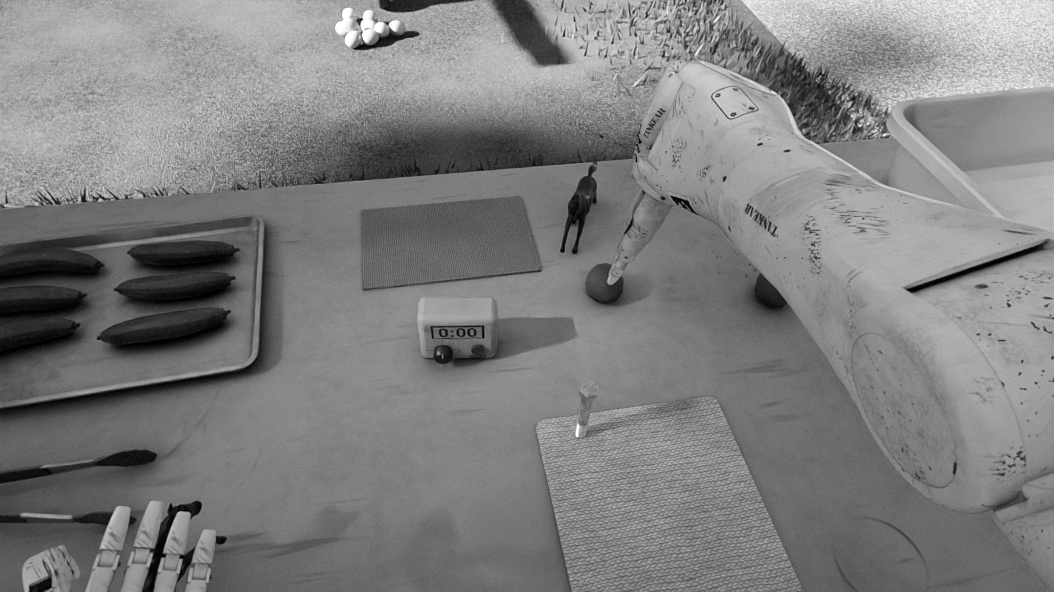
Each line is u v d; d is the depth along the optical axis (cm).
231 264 85.9
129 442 68.1
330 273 85.8
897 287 26.0
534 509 64.9
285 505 64.2
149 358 75.2
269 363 75.6
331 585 59.3
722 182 41.8
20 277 82.8
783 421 73.2
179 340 77.1
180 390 72.6
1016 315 23.2
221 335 77.9
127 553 60.4
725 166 42.0
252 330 78.3
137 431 69.0
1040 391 22.0
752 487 67.1
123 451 64.1
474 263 87.6
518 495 65.9
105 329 77.8
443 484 66.3
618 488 66.4
